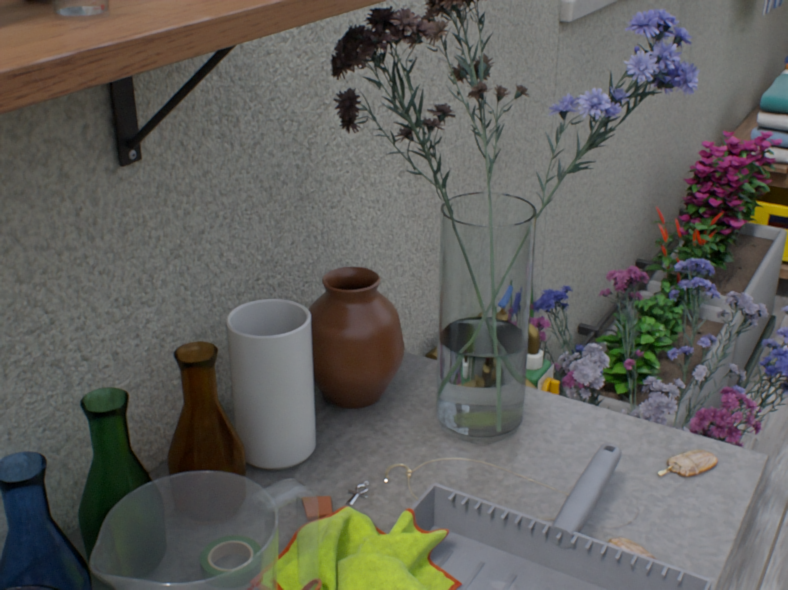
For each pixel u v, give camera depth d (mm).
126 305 894
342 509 901
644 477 960
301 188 1099
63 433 860
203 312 994
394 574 775
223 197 982
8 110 489
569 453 996
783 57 3770
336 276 1057
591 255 2130
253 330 976
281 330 983
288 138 1057
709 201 2346
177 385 984
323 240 1163
